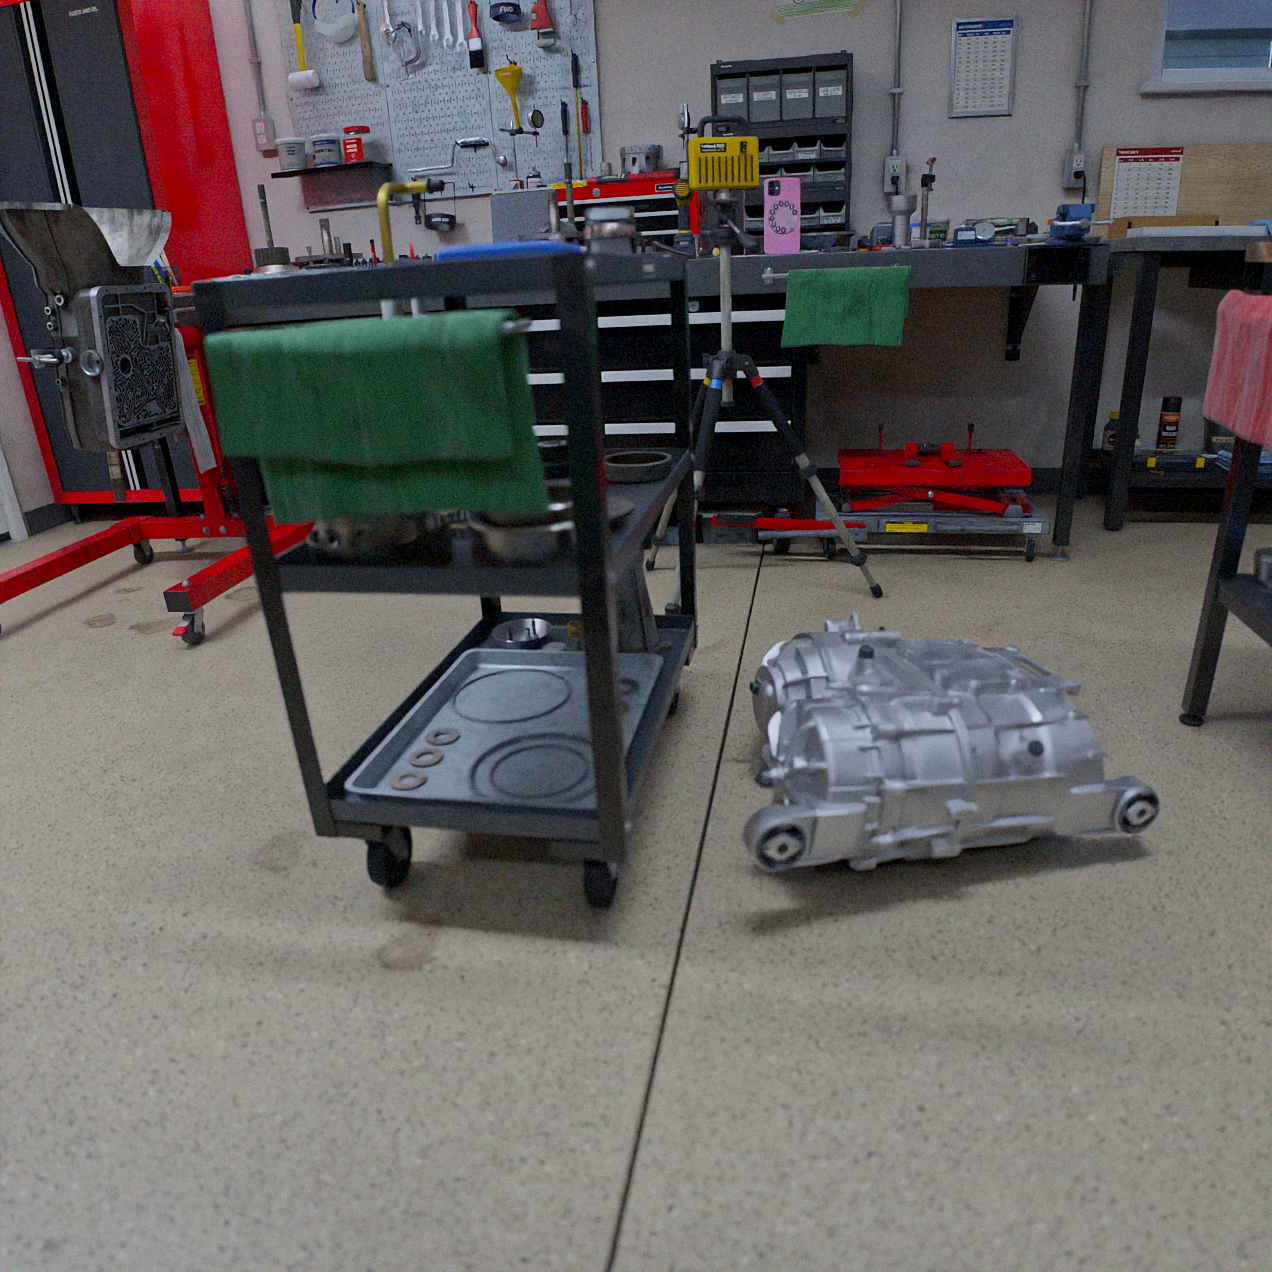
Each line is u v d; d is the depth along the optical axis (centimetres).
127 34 280.3
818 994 107.6
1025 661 142.5
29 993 112.5
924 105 286.1
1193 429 309.4
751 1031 102.8
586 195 291.0
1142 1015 100.7
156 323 242.8
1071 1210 79.7
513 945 118.5
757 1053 99.8
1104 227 288.0
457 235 332.3
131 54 282.7
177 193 305.5
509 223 296.3
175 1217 83.2
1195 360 300.3
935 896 123.1
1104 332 295.6
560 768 129.0
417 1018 107.1
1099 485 323.4
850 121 275.5
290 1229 82.0
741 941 117.1
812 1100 93.4
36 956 119.2
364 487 94.1
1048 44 271.9
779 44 287.0
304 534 277.6
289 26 310.8
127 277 228.3
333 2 304.9
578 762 130.3
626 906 124.9
